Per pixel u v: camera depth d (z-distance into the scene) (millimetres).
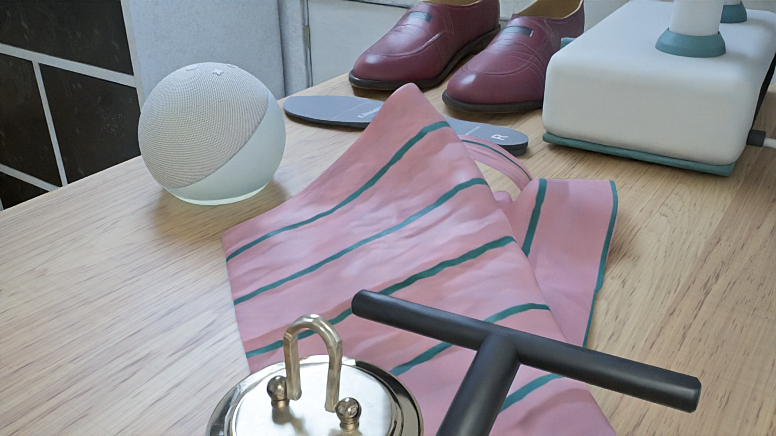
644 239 447
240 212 484
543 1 789
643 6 683
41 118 1626
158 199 502
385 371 189
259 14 1566
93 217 479
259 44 1590
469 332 179
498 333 176
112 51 1375
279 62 1658
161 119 458
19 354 352
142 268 422
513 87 635
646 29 603
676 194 502
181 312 382
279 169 546
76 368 342
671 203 490
